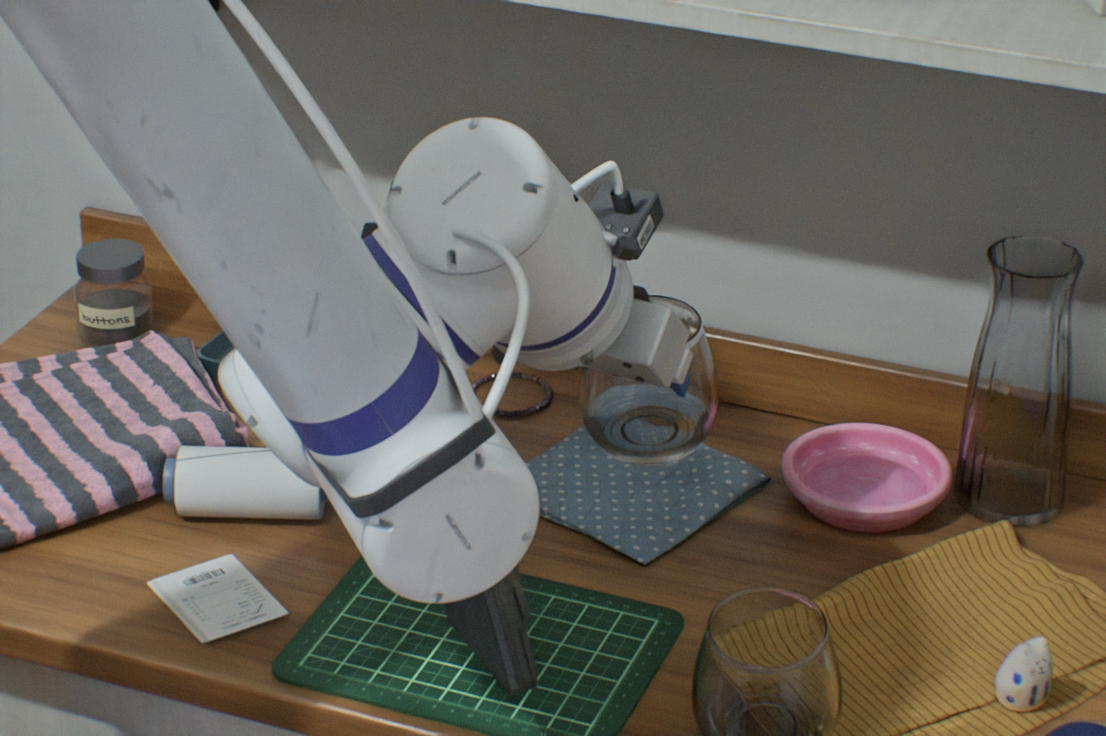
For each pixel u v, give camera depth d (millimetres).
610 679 1686
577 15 1924
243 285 1271
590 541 1837
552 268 1479
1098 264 1854
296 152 1270
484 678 1685
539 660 1704
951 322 1921
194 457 1837
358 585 1780
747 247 1958
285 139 1262
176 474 1832
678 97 1923
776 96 1891
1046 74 1580
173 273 2162
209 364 2030
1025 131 1829
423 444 1338
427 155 1478
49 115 2156
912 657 1713
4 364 2006
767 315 1979
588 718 1648
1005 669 1652
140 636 1729
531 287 1479
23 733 1830
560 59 1946
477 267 1445
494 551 1367
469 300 1466
